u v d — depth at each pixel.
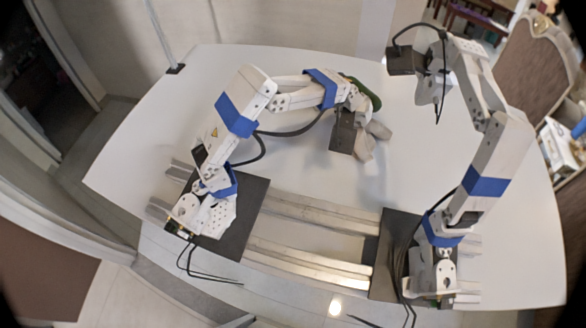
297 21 0.816
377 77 0.629
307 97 0.268
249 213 0.368
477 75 0.186
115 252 0.915
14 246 0.474
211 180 0.278
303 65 0.672
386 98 0.574
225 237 0.346
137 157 0.507
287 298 0.968
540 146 1.346
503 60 1.373
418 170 0.445
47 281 0.642
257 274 1.041
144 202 0.435
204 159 0.264
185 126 0.553
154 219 0.413
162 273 1.037
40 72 1.940
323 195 0.429
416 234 0.296
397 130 0.509
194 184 0.318
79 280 0.868
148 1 0.481
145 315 0.895
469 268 0.316
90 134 1.710
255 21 0.870
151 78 1.457
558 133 0.750
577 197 0.521
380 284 0.290
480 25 2.143
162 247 1.123
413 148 0.478
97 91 1.789
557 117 0.864
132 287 0.979
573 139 0.711
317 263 0.322
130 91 1.718
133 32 1.093
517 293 0.258
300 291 0.985
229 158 0.488
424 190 0.418
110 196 0.446
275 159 0.480
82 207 1.179
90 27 1.117
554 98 0.814
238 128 0.238
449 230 0.221
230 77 0.659
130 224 1.200
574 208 0.526
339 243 0.375
